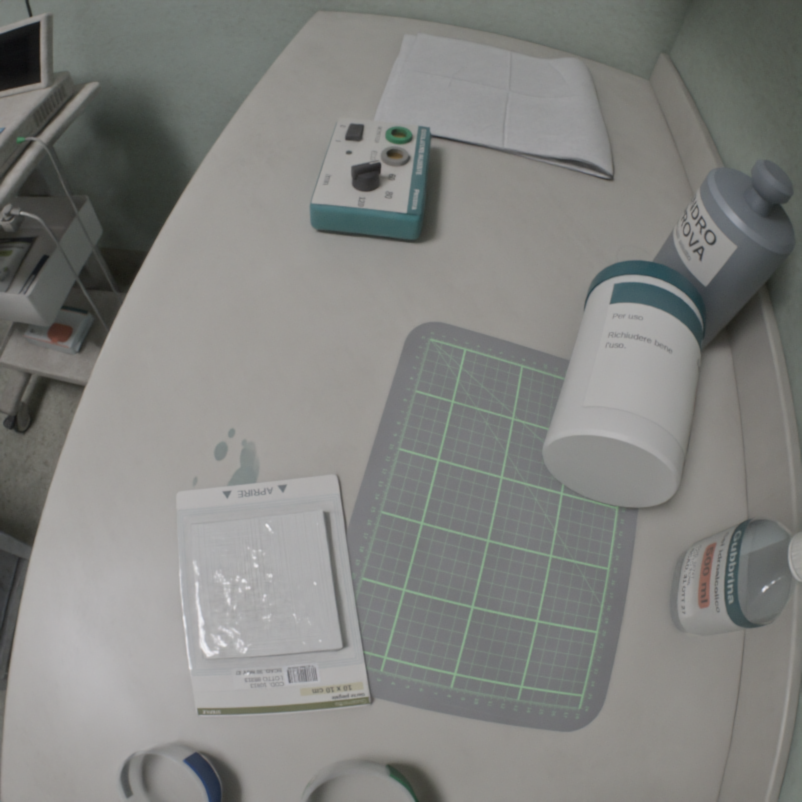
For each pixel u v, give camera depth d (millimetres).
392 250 485
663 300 352
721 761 307
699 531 395
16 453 1256
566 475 379
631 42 672
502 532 382
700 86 569
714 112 537
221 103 947
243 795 287
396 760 310
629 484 348
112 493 369
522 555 376
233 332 436
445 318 457
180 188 1198
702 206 351
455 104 587
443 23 732
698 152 561
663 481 324
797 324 383
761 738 277
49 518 354
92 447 383
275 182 515
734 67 465
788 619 303
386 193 462
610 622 357
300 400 415
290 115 569
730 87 485
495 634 350
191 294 449
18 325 1142
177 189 1202
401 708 326
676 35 625
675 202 570
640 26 636
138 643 325
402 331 448
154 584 345
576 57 721
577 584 369
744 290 367
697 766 307
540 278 487
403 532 377
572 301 479
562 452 353
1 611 882
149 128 1013
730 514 403
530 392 432
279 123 561
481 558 373
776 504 361
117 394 403
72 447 380
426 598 358
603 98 663
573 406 342
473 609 357
